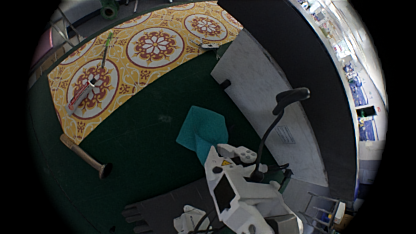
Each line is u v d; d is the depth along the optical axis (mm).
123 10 1026
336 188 128
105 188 152
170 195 167
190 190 181
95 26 852
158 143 215
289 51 104
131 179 179
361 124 2446
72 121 151
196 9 337
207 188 191
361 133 2262
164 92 240
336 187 127
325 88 91
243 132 283
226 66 213
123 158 183
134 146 197
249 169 105
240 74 200
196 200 179
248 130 289
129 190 171
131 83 218
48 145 110
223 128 233
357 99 3261
